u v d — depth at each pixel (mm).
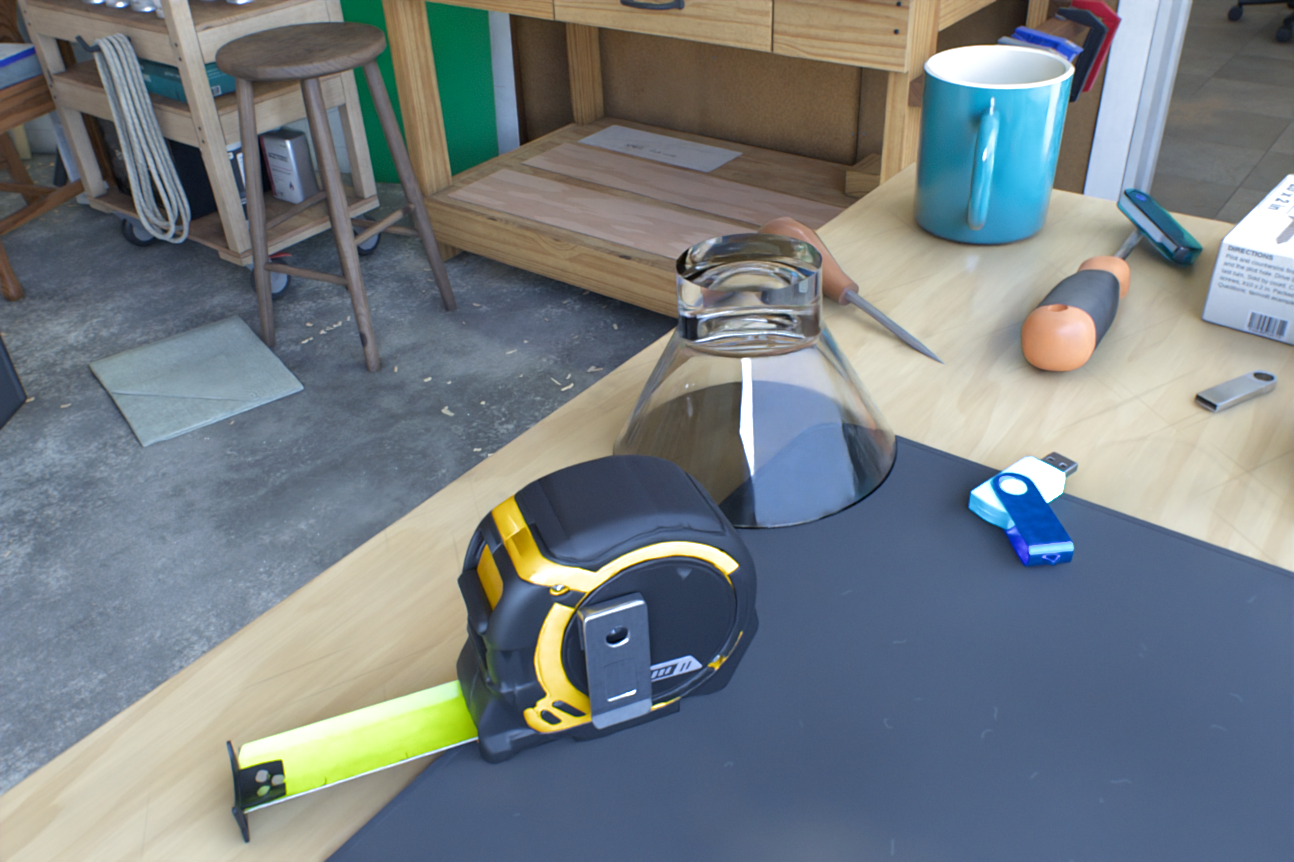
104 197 2748
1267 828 313
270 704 378
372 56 2053
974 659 372
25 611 1710
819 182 2522
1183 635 376
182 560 1793
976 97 599
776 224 612
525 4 2081
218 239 2487
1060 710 352
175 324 2496
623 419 514
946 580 406
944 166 632
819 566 416
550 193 2547
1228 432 480
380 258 2735
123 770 358
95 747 366
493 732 340
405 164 2269
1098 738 342
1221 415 491
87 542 1846
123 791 351
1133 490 450
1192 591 394
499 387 2191
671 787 336
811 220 2339
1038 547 403
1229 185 2826
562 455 493
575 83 2898
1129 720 347
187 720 374
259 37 2149
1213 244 633
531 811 331
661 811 329
